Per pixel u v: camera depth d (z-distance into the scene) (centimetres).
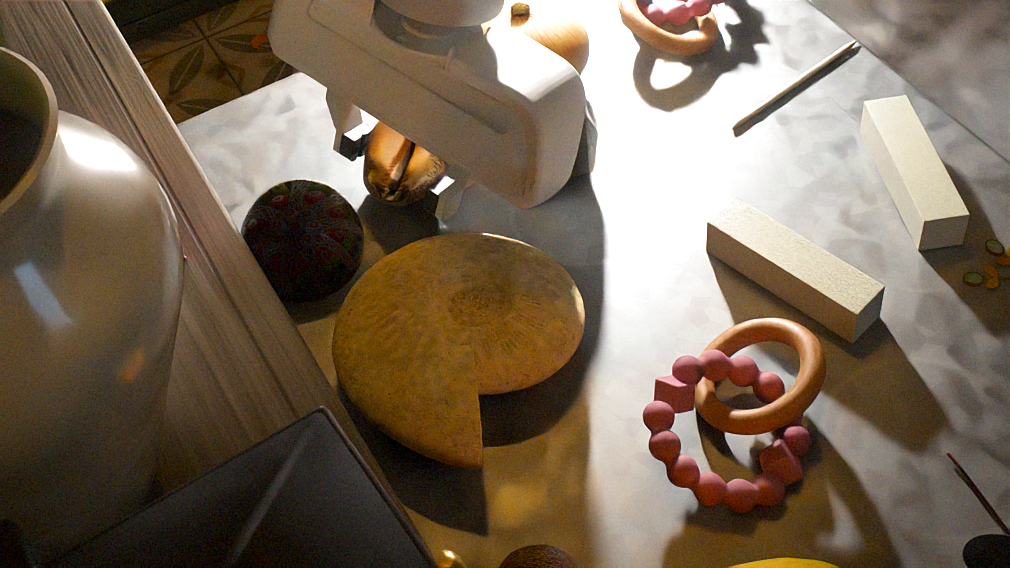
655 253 81.3
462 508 71.0
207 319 61.2
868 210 81.8
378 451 74.0
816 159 85.1
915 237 79.3
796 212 82.3
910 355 74.4
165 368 47.6
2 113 49.7
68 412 42.7
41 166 41.8
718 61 92.2
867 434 71.4
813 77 90.1
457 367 70.6
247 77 208.2
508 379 72.5
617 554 68.3
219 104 204.7
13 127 51.8
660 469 71.3
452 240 79.3
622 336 77.4
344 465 32.2
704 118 88.7
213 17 219.3
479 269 77.2
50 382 42.1
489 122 77.7
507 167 77.6
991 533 66.9
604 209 84.2
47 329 42.2
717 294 78.7
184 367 59.5
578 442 73.0
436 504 71.4
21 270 42.2
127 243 44.7
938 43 103.9
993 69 101.3
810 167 84.7
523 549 66.3
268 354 59.5
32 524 47.3
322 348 79.2
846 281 75.3
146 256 45.1
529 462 72.5
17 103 46.0
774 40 93.0
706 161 86.0
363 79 82.2
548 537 69.3
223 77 208.8
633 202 84.3
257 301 61.6
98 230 44.2
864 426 71.7
